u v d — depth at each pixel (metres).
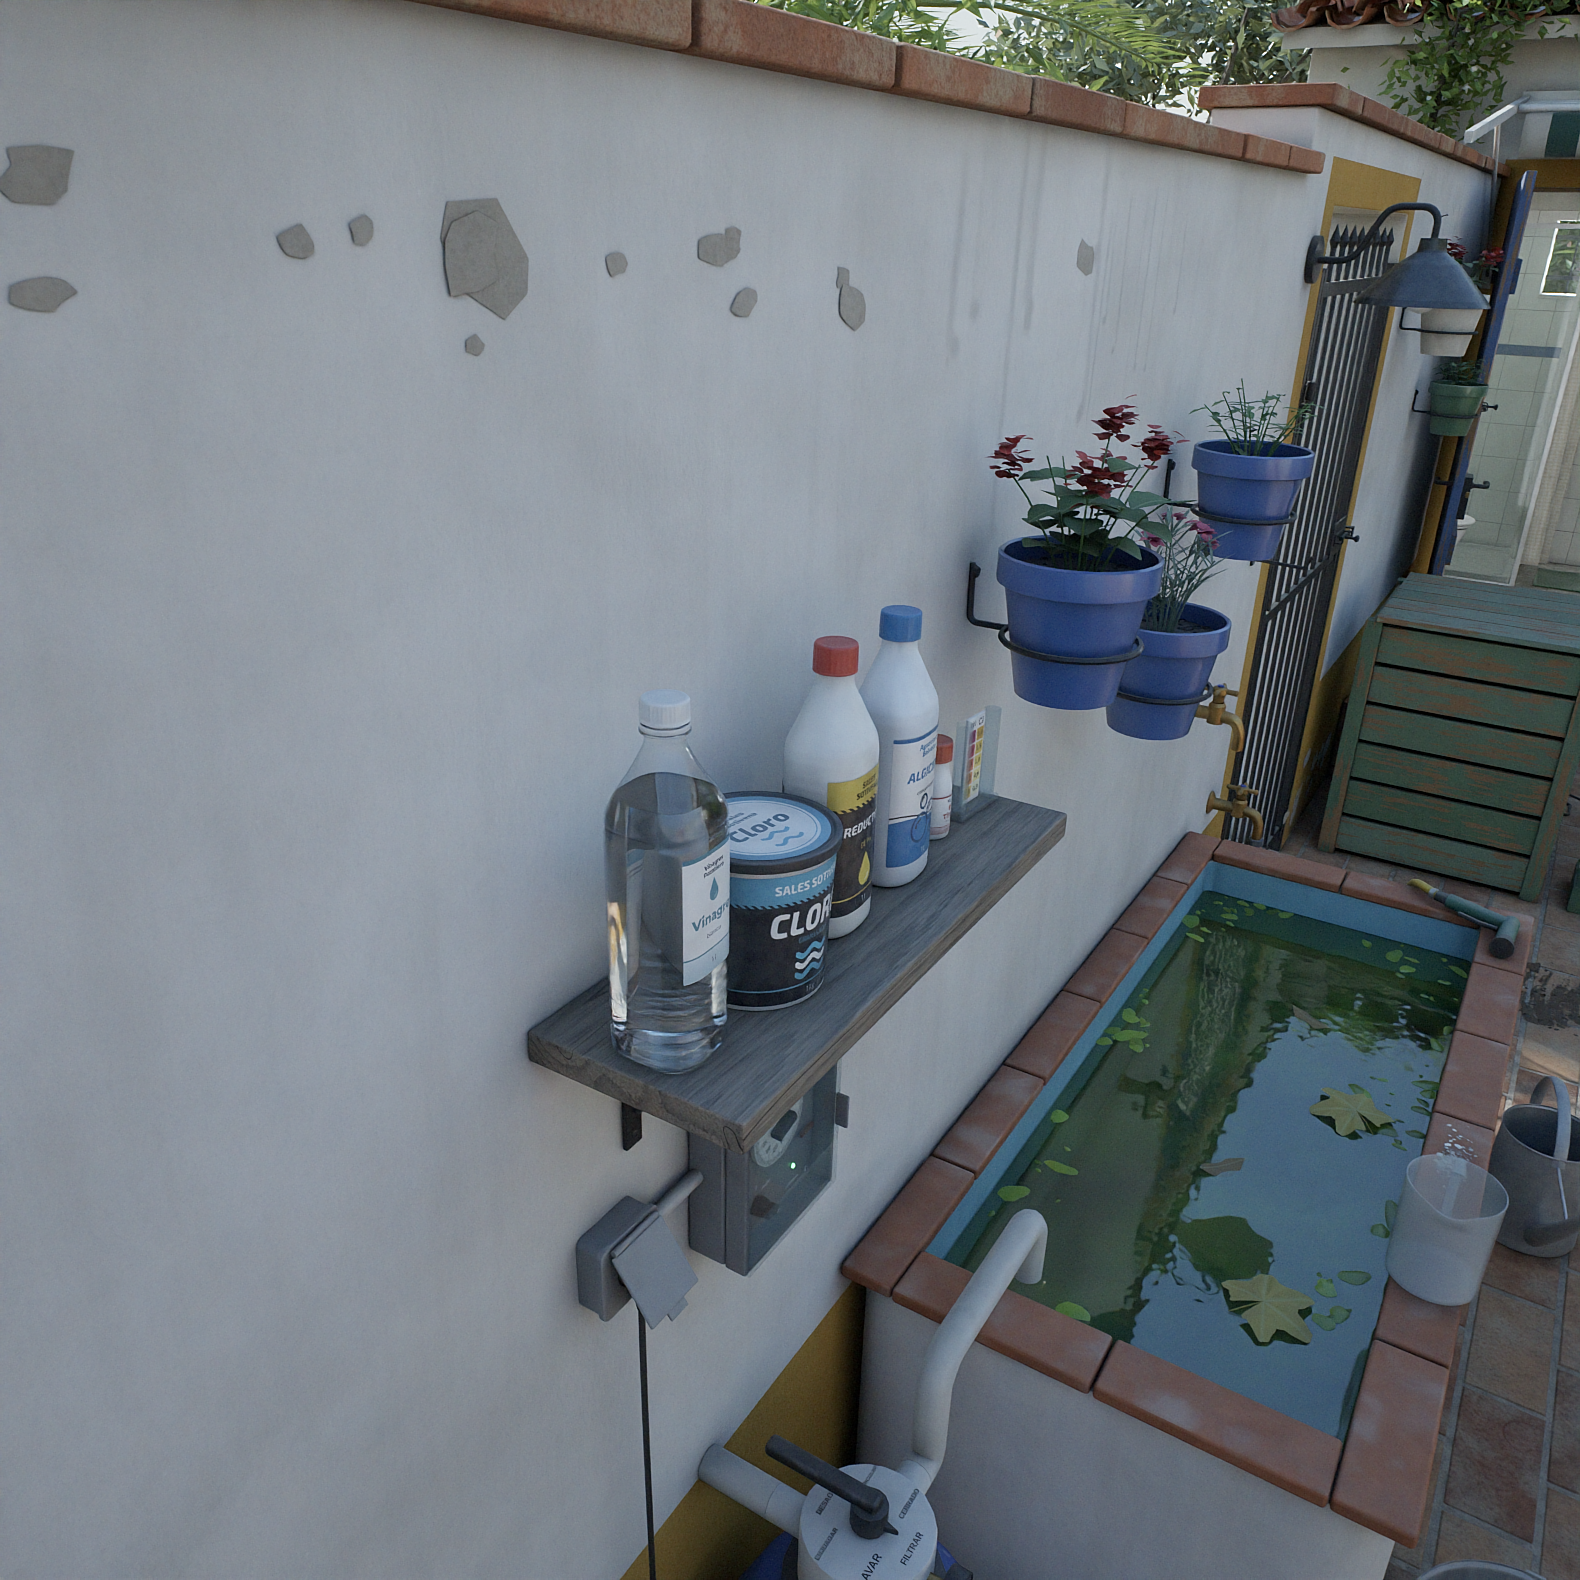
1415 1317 1.593
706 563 1.035
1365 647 3.916
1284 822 4.134
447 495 0.784
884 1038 1.611
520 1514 1.137
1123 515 1.372
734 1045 0.964
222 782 0.695
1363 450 3.725
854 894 1.100
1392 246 3.481
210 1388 0.791
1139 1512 1.531
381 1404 0.936
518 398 0.815
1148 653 1.713
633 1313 1.226
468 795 0.862
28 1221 0.658
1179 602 1.780
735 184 0.952
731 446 1.026
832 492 1.180
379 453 0.733
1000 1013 2.004
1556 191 4.972
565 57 0.782
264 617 0.693
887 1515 1.318
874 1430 1.752
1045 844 1.318
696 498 1.003
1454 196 4.074
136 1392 0.743
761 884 0.953
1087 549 1.395
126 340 0.595
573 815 0.965
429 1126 0.908
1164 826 2.674
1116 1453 1.520
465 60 0.719
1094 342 1.662
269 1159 0.788
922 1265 1.654
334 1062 0.815
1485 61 4.949
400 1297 0.926
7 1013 0.623
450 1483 1.034
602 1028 0.981
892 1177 1.758
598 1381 1.200
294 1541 0.890
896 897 1.182
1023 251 1.411
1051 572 1.346
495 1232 1.005
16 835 0.606
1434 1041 2.298
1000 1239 1.568
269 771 0.720
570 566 0.896
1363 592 4.453
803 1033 0.981
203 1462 0.801
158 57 0.577
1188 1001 2.402
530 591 0.867
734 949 0.982
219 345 0.634
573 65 0.789
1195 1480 1.468
